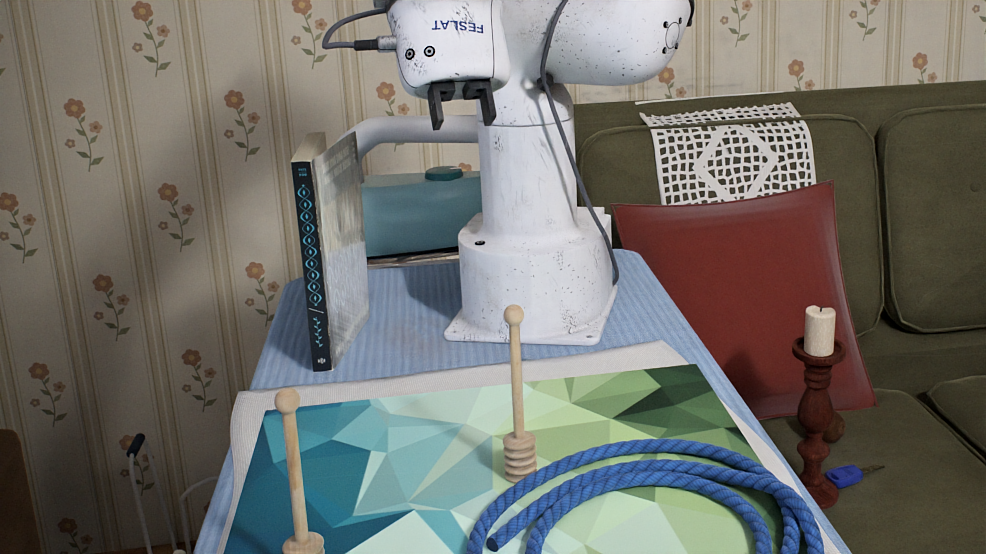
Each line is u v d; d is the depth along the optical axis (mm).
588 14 730
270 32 1752
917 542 1305
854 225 1801
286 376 757
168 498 1927
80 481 1885
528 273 789
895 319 1860
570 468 609
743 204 1698
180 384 1876
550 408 693
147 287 1820
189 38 1729
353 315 819
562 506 563
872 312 1820
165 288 1827
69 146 1734
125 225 1785
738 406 693
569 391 718
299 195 727
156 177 1775
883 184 1845
